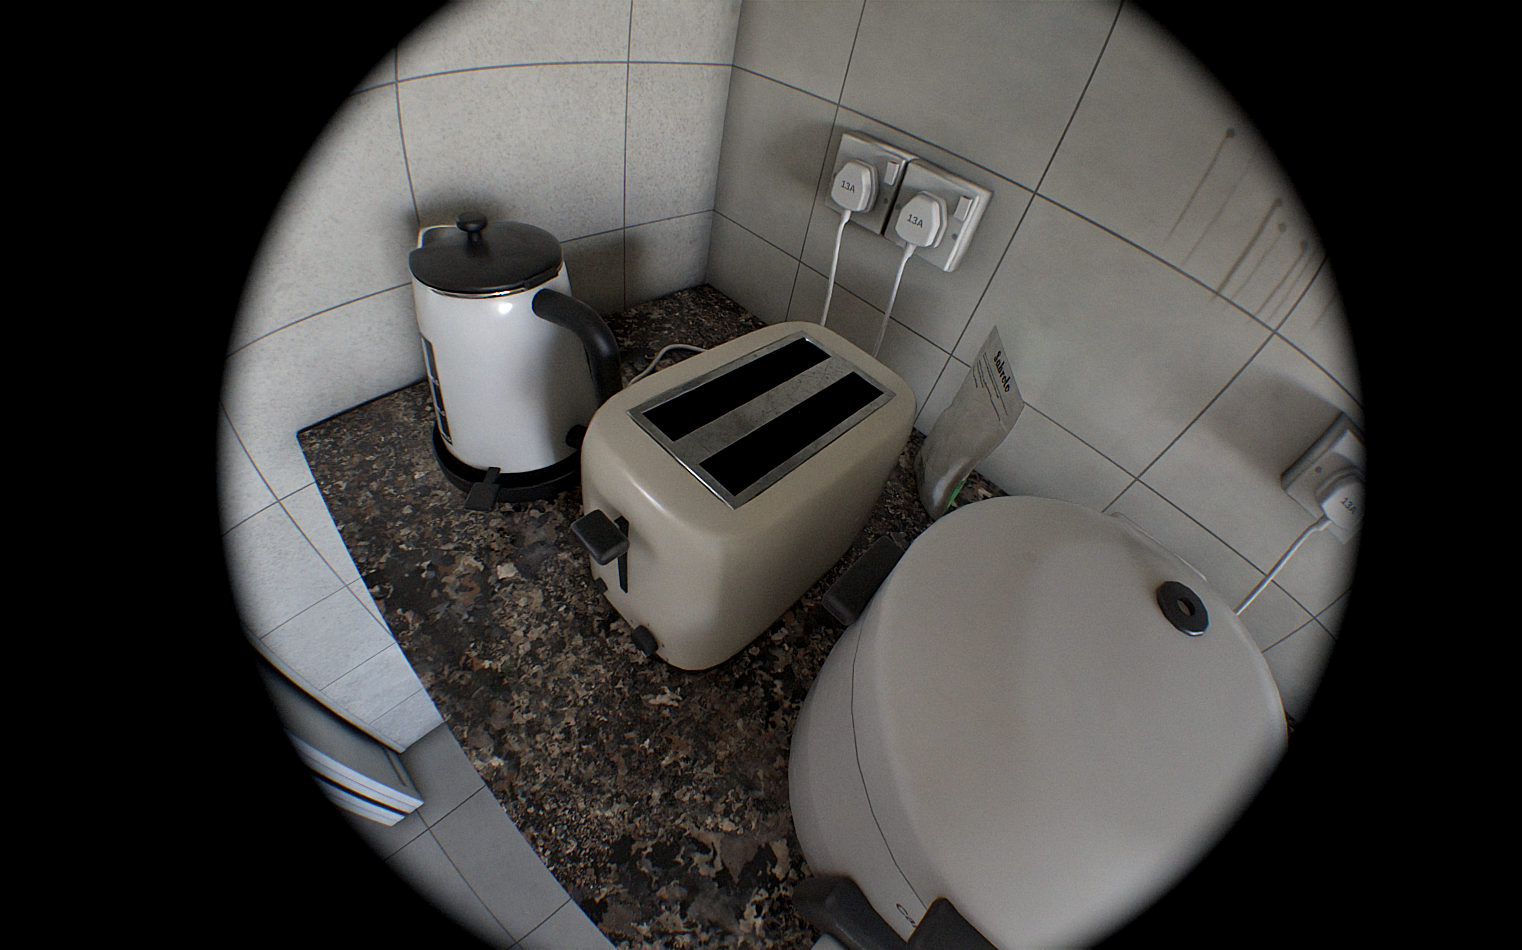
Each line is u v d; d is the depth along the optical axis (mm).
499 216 511
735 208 714
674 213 694
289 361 422
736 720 387
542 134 489
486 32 380
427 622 380
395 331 498
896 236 538
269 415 431
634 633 370
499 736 340
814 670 428
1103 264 446
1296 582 437
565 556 449
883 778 196
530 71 436
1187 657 216
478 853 878
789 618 456
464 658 370
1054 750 178
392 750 938
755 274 750
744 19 556
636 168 602
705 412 384
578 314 361
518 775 326
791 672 423
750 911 301
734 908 301
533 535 455
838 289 664
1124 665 207
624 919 282
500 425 419
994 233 501
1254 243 354
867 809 210
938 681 203
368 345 482
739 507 292
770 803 351
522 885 861
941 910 162
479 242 367
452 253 351
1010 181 466
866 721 216
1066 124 409
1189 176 366
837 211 571
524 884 864
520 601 411
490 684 362
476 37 377
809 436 420
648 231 680
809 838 290
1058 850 159
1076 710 190
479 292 343
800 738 325
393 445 484
